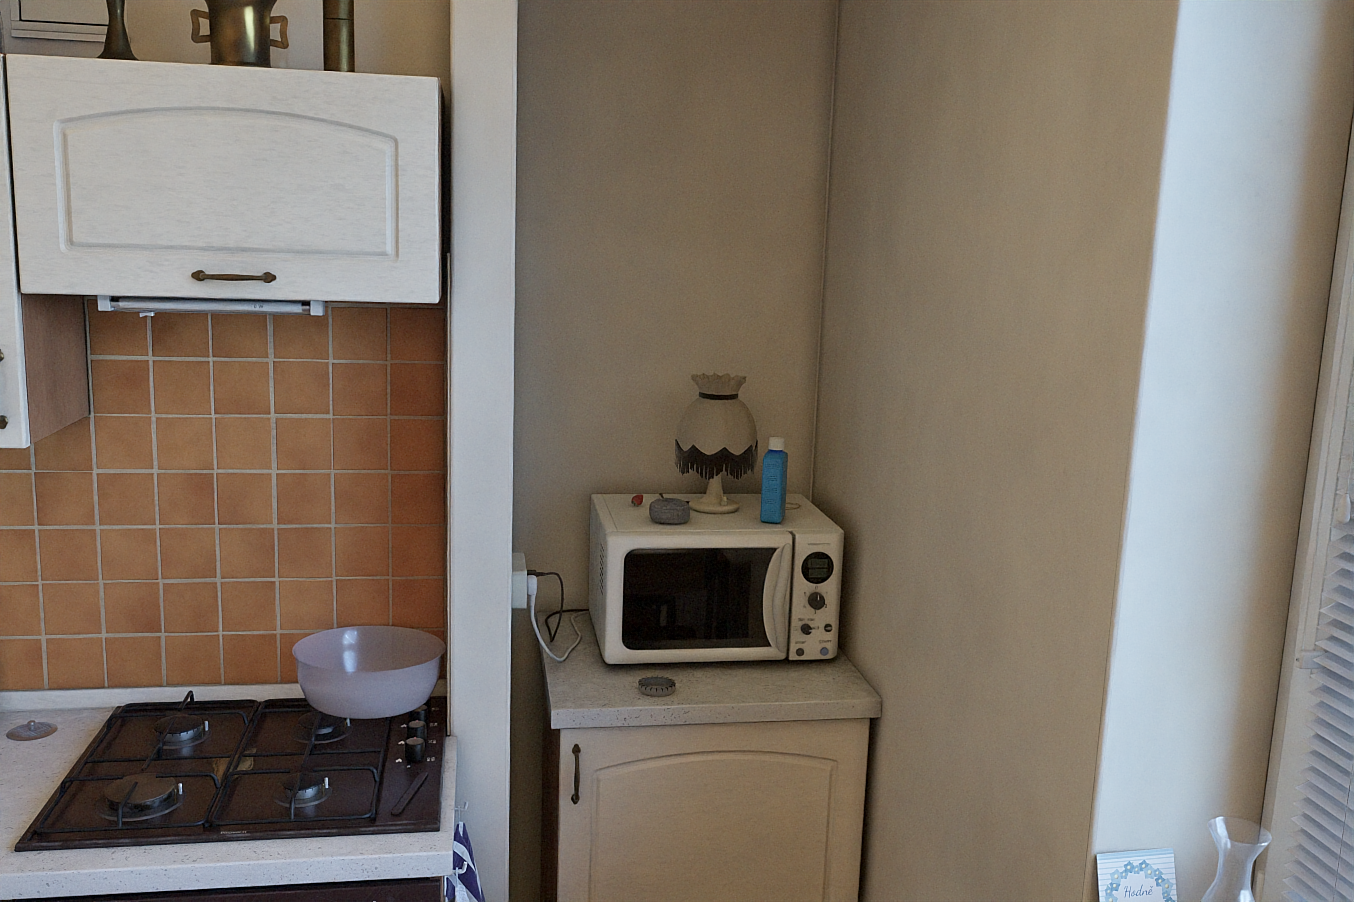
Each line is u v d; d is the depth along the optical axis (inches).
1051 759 65.72
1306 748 58.09
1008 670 71.10
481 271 78.23
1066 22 64.45
